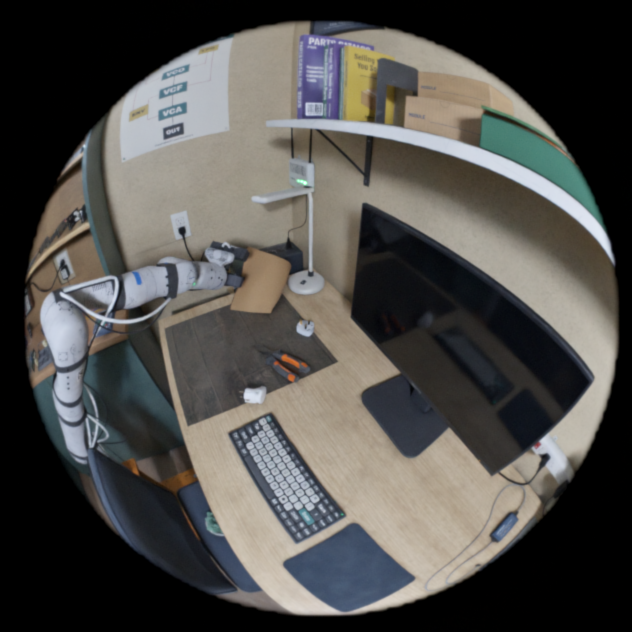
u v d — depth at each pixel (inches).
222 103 29.61
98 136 18.32
